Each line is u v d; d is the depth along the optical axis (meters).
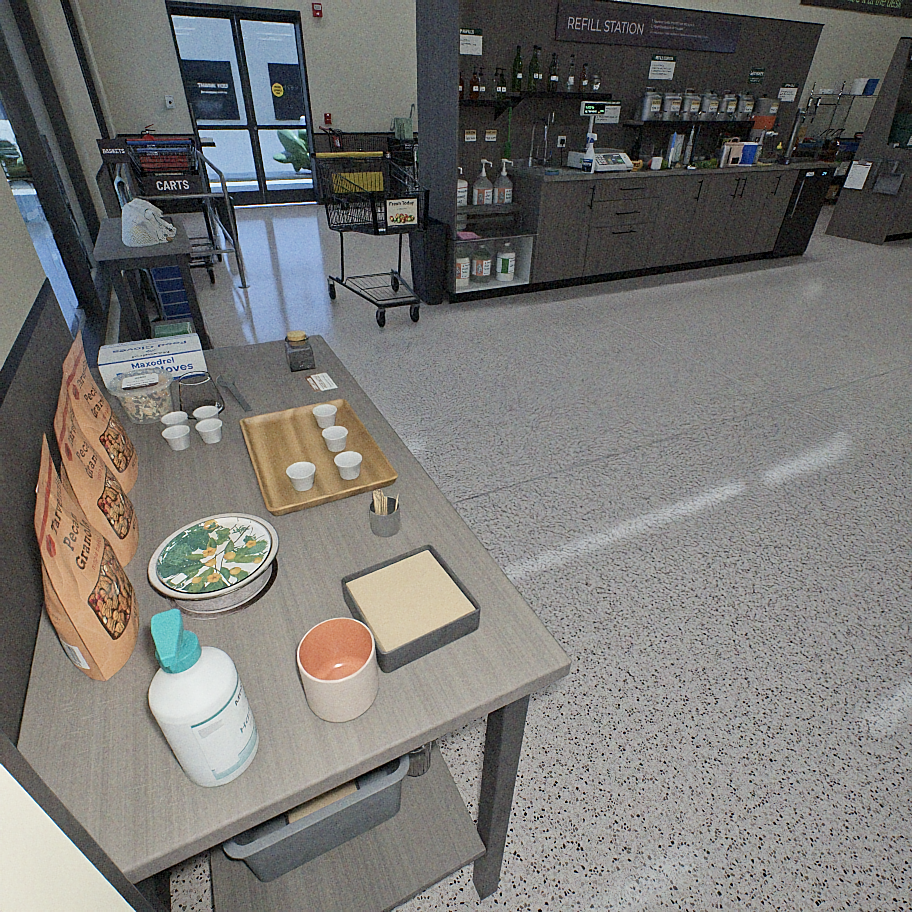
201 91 7.005
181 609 0.686
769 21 4.867
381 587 0.682
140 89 6.560
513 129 4.325
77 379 0.798
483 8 3.792
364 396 1.193
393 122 7.744
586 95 4.223
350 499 0.885
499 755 0.753
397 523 0.806
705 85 4.908
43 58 2.748
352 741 0.552
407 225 3.364
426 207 3.370
